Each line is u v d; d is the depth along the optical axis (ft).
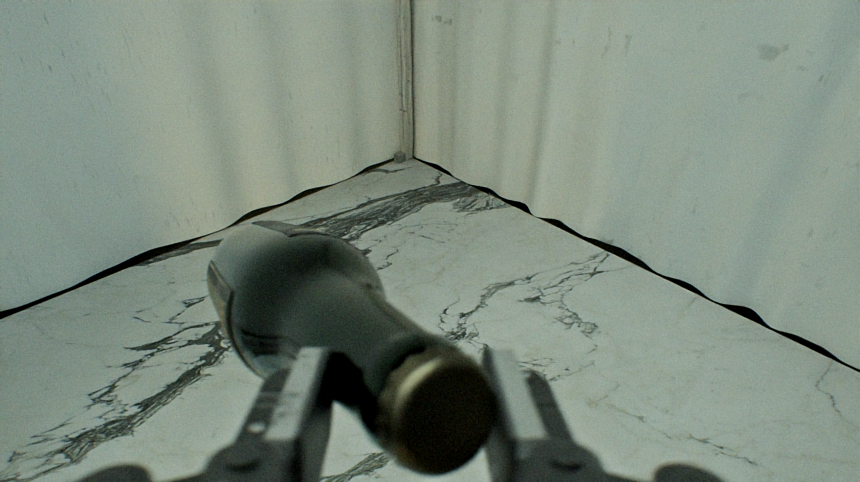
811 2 1.873
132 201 2.744
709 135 2.293
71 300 2.574
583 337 2.359
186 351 2.299
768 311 2.407
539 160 3.003
